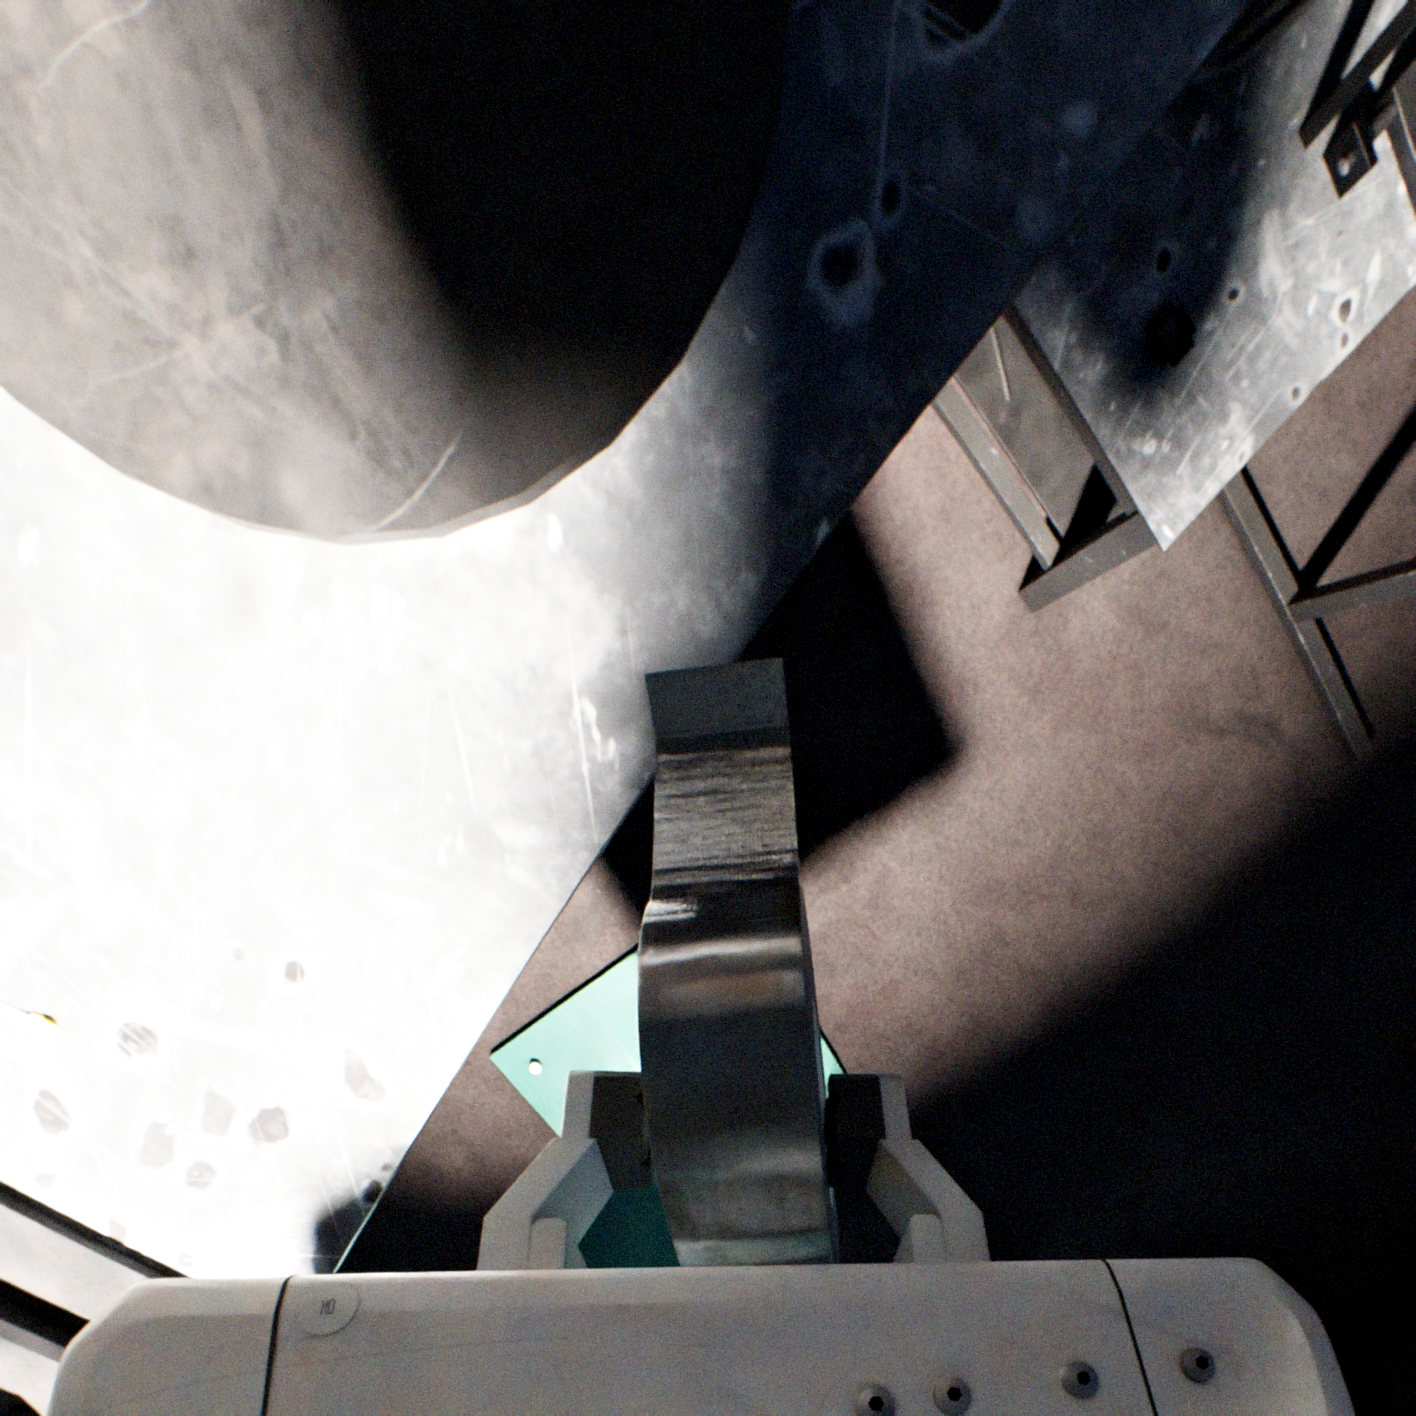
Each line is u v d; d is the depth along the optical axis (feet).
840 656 2.828
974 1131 4.179
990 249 0.590
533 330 0.511
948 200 0.567
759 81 0.445
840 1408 0.350
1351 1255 5.110
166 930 0.833
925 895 3.412
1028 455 2.251
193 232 0.447
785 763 0.516
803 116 0.526
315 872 0.824
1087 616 2.834
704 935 0.441
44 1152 0.964
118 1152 0.981
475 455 0.552
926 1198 0.434
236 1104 0.969
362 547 0.662
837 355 0.625
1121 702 3.030
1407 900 3.670
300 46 0.407
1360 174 1.406
